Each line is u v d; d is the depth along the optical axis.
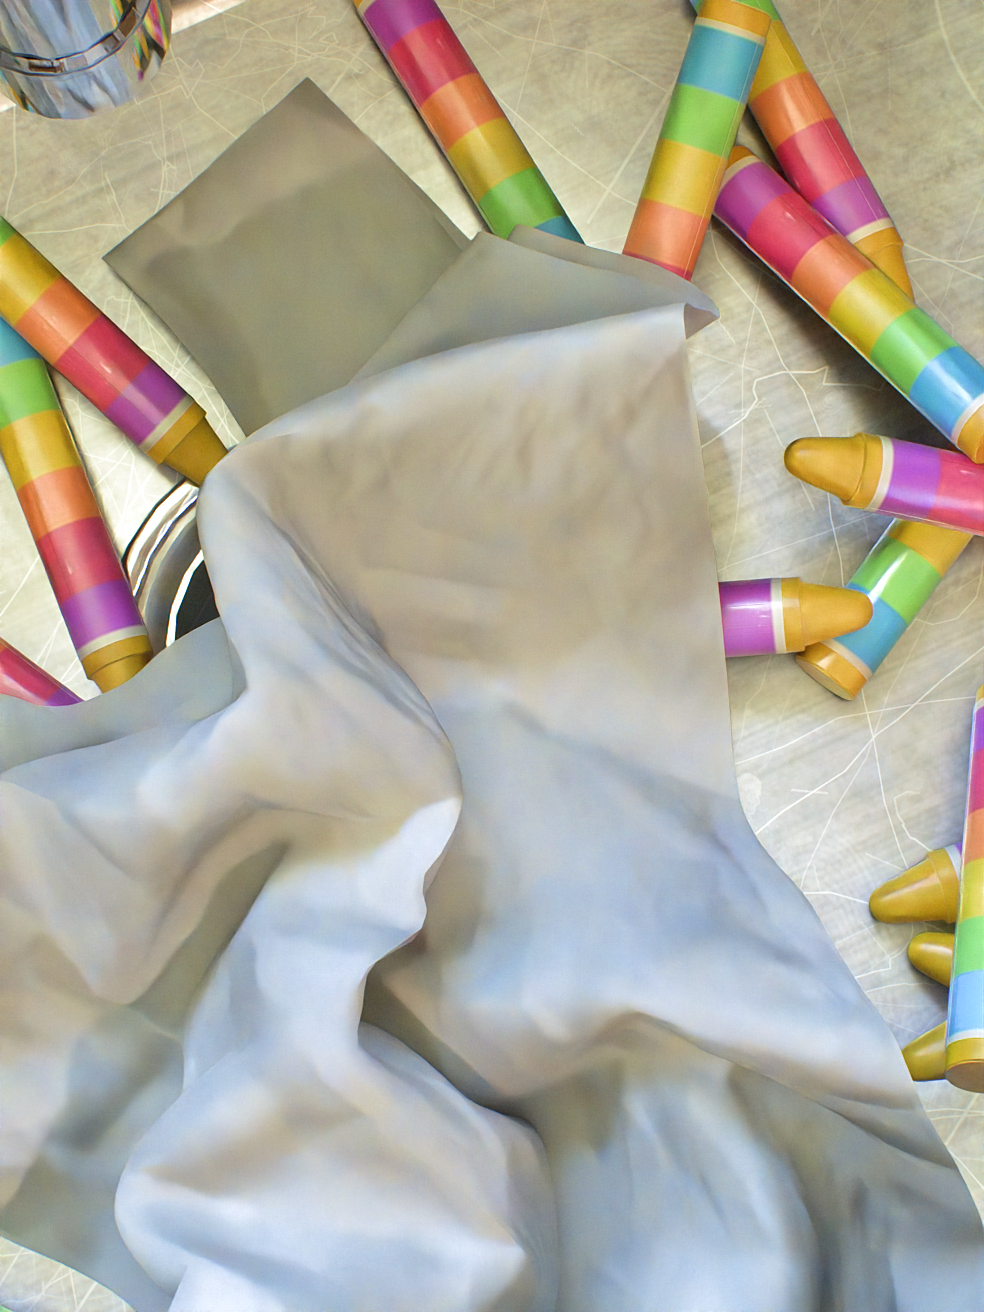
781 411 0.637
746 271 0.641
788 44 0.634
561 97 0.647
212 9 0.652
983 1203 0.612
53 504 0.622
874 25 0.648
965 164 0.643
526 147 0.646
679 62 0.648
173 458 0.627
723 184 0.628
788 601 0.606
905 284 0.629
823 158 0.629
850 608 0.607
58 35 0.356
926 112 0.645
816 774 0.626
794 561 0.632
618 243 0.643
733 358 0.638
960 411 0.599
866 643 0.615
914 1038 0.618
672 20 0.649
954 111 0.645
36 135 0.649
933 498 0.602
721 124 0.617
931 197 0.643
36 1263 0.615
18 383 0.626
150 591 0.633
